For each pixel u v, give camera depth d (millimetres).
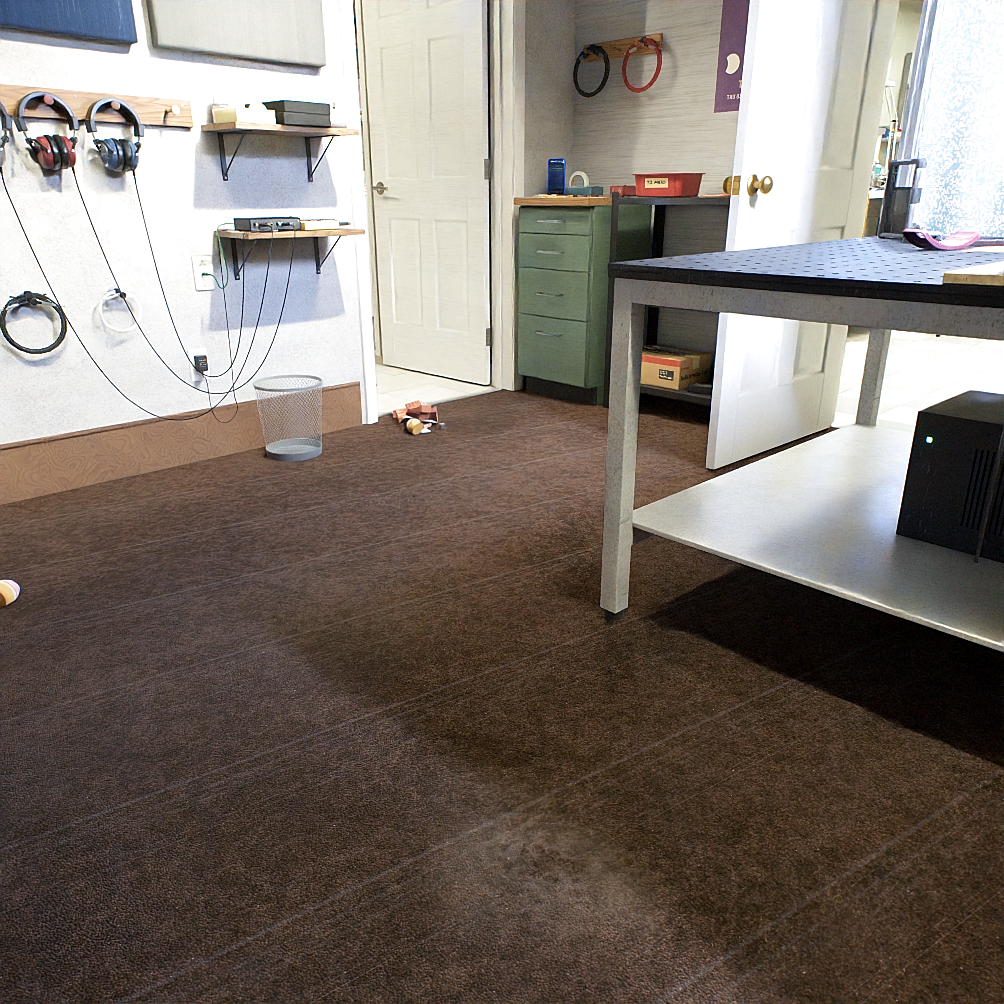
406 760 1474
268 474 2959
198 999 1051
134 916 1169
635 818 1338
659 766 1457
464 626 1922
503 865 1246
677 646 1836
